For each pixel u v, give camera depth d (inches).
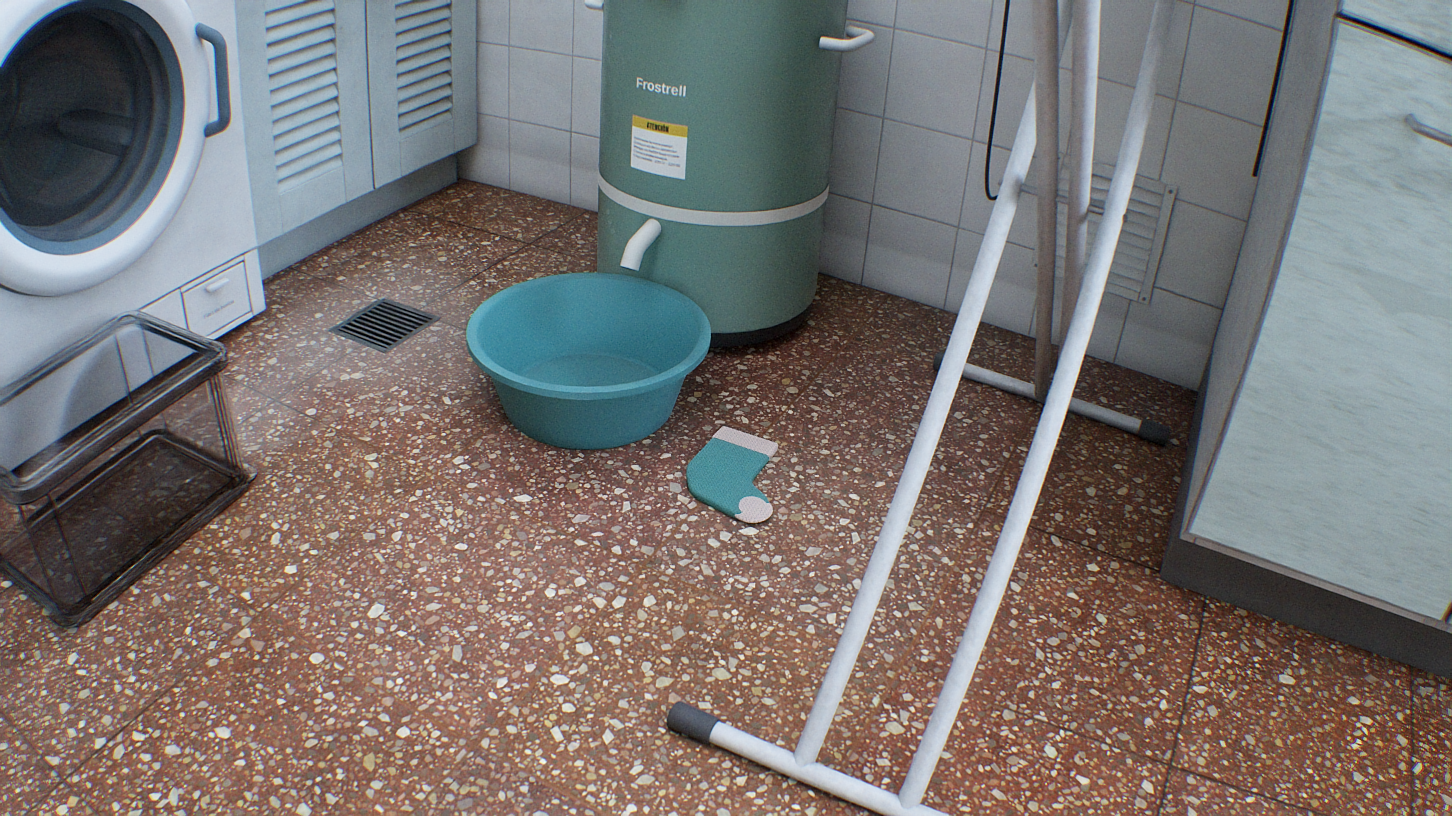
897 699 40.00
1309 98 33.93
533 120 76.55
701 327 54.44
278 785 33.71
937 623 43.74
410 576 43.82
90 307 48.44
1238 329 44.08
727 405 56.84
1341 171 32.06
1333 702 39.77
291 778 34.07
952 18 58.56
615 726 38.00
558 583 44.32
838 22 53.22
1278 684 40.83
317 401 54.43
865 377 60.27
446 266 68.86
